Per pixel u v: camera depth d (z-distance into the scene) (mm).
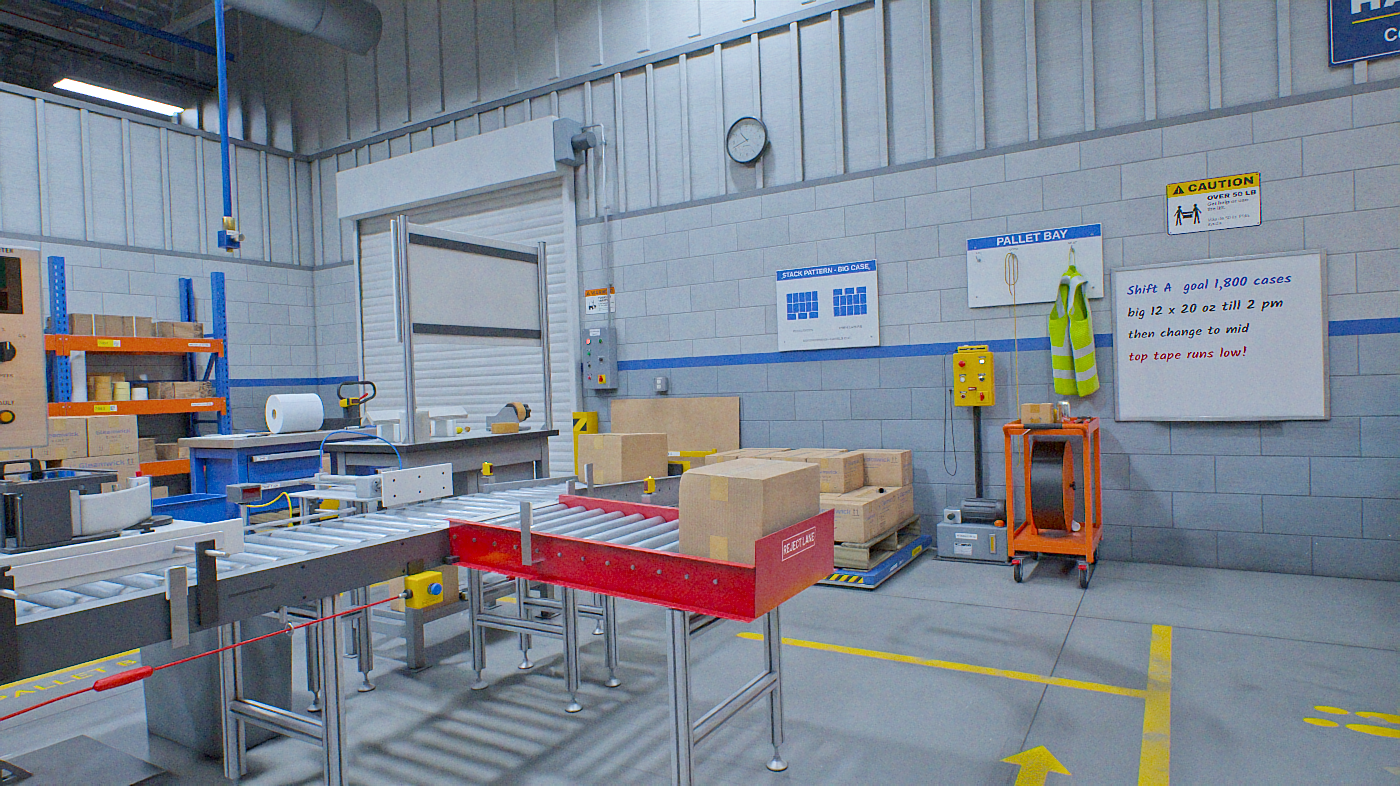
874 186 5185
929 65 4985
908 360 5106
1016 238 4729
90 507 2048
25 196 6238
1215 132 4226
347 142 7926
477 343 3481
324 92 8089
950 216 4943
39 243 6283
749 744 2411
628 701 2772
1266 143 4115
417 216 7405
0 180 6107
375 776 2294
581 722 2612
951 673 2922
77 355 6032
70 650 1471
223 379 6857
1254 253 4155
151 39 8562
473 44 6941
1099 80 4526
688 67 5914
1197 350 4287
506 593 3591
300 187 8211
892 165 5151
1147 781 2111
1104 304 4521
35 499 1925
